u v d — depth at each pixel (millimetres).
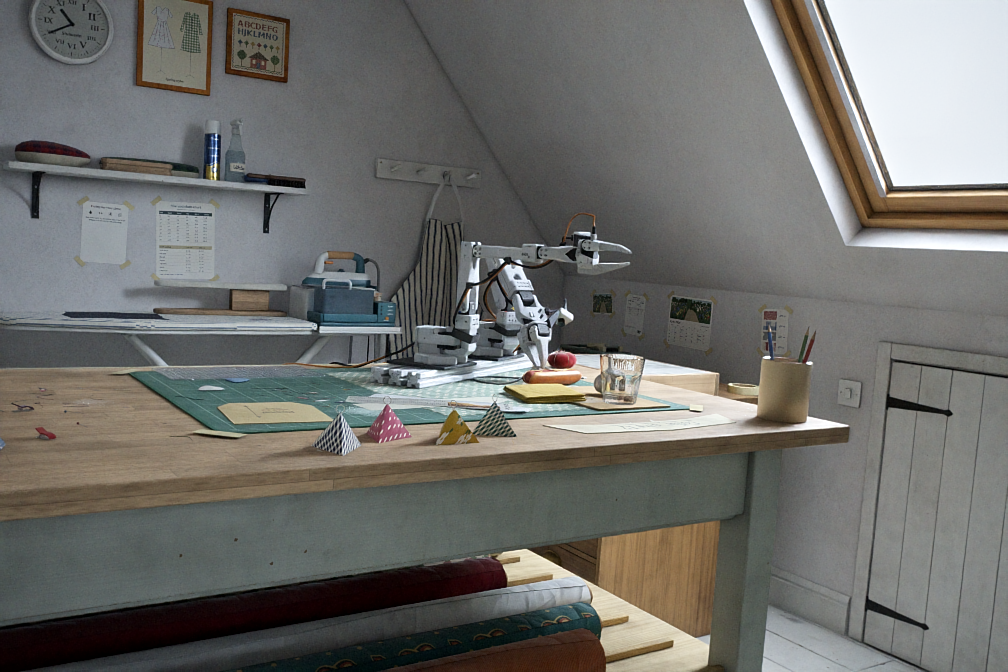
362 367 2073
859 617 3055
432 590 1811
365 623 1616
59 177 3199
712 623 1700
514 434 1403
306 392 1668
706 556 2989
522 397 1713
